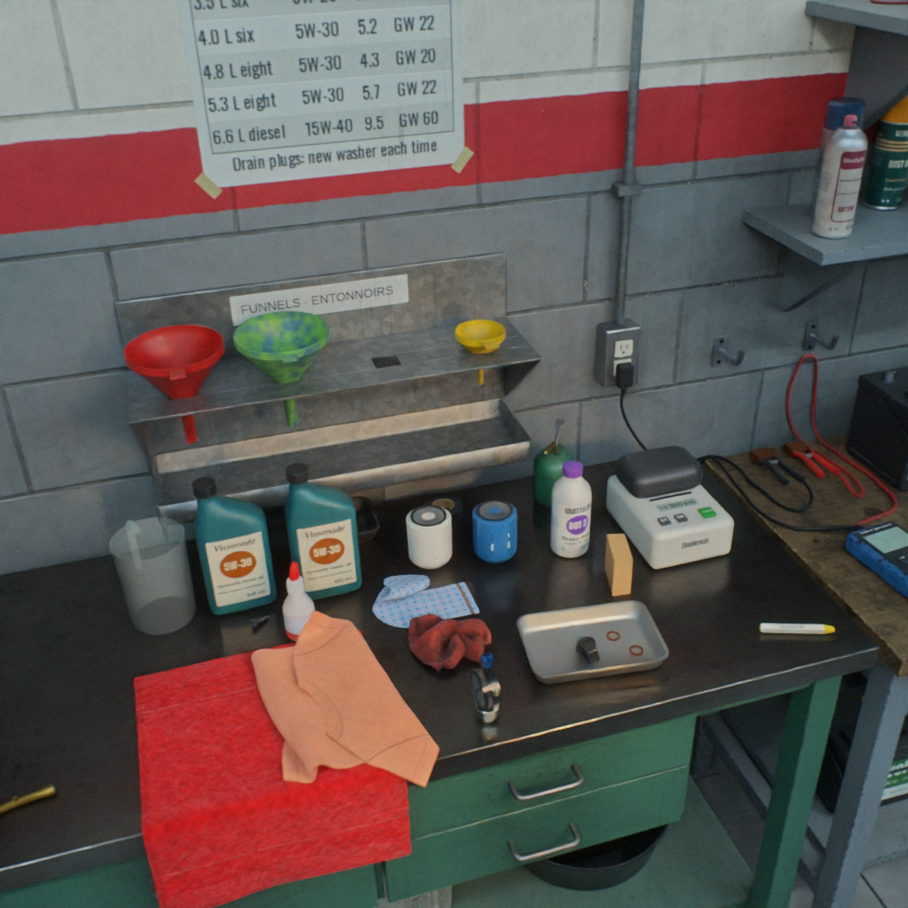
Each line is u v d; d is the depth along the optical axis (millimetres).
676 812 1566
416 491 1909
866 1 1627
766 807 2075
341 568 1577
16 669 1477
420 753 1309
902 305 2041
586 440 1970
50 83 1389
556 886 1902
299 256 1616
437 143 1591
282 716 1348
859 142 1589
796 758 1619
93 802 1262
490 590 1611
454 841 1439
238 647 1507
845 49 1723
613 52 1604
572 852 1958
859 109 1653
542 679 1411
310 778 1275
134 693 1428
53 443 1647
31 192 1450
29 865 1190
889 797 2029
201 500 1474
